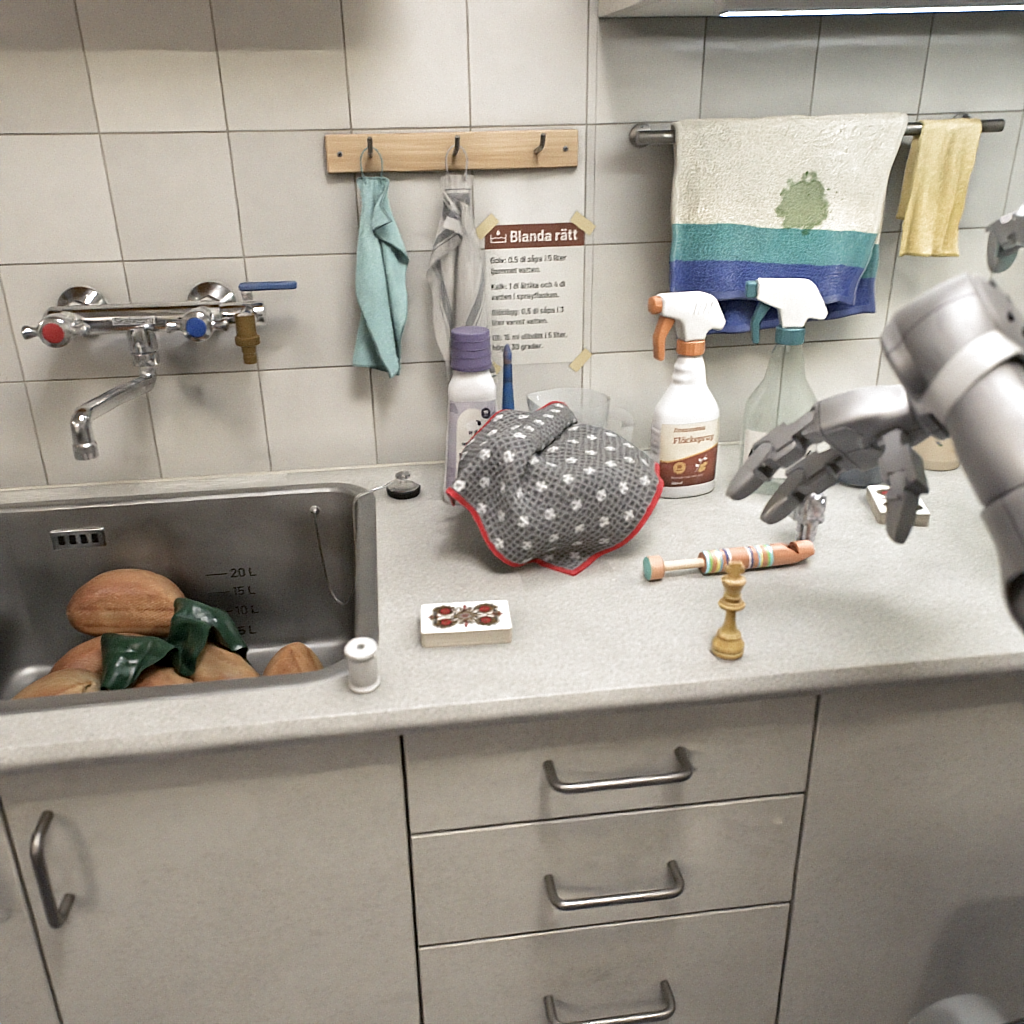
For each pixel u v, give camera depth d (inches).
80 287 47.25
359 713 31.83
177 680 43.78
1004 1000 43.81
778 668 33.84
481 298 48.08
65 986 36.04
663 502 47.86
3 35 42.94
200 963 36.52
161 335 48.95
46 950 35.24
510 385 49.12
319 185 47.12
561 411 44.01
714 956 40.22
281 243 47.95
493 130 47.20
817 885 39.38
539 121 47.33
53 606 50.57
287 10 43.99
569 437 42.74
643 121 48.00
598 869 37.42
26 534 48.95
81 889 34.38
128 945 35.69
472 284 47.65
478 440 42.64
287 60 44.79
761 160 46.67
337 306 49.56
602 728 34.73
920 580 39.76
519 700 32.46
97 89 44.23
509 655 34.92
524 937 38.32
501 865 36.66
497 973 38.90
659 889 36.40
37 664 51.52
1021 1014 44.36
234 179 46.49
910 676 34.14
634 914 38.64
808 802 37.53
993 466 22.40
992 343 22.61
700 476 48.04
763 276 48.98
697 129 45.70
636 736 35.09
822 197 47.77
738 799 37.13
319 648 53.16
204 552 50.60
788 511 34.32
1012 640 35.34
